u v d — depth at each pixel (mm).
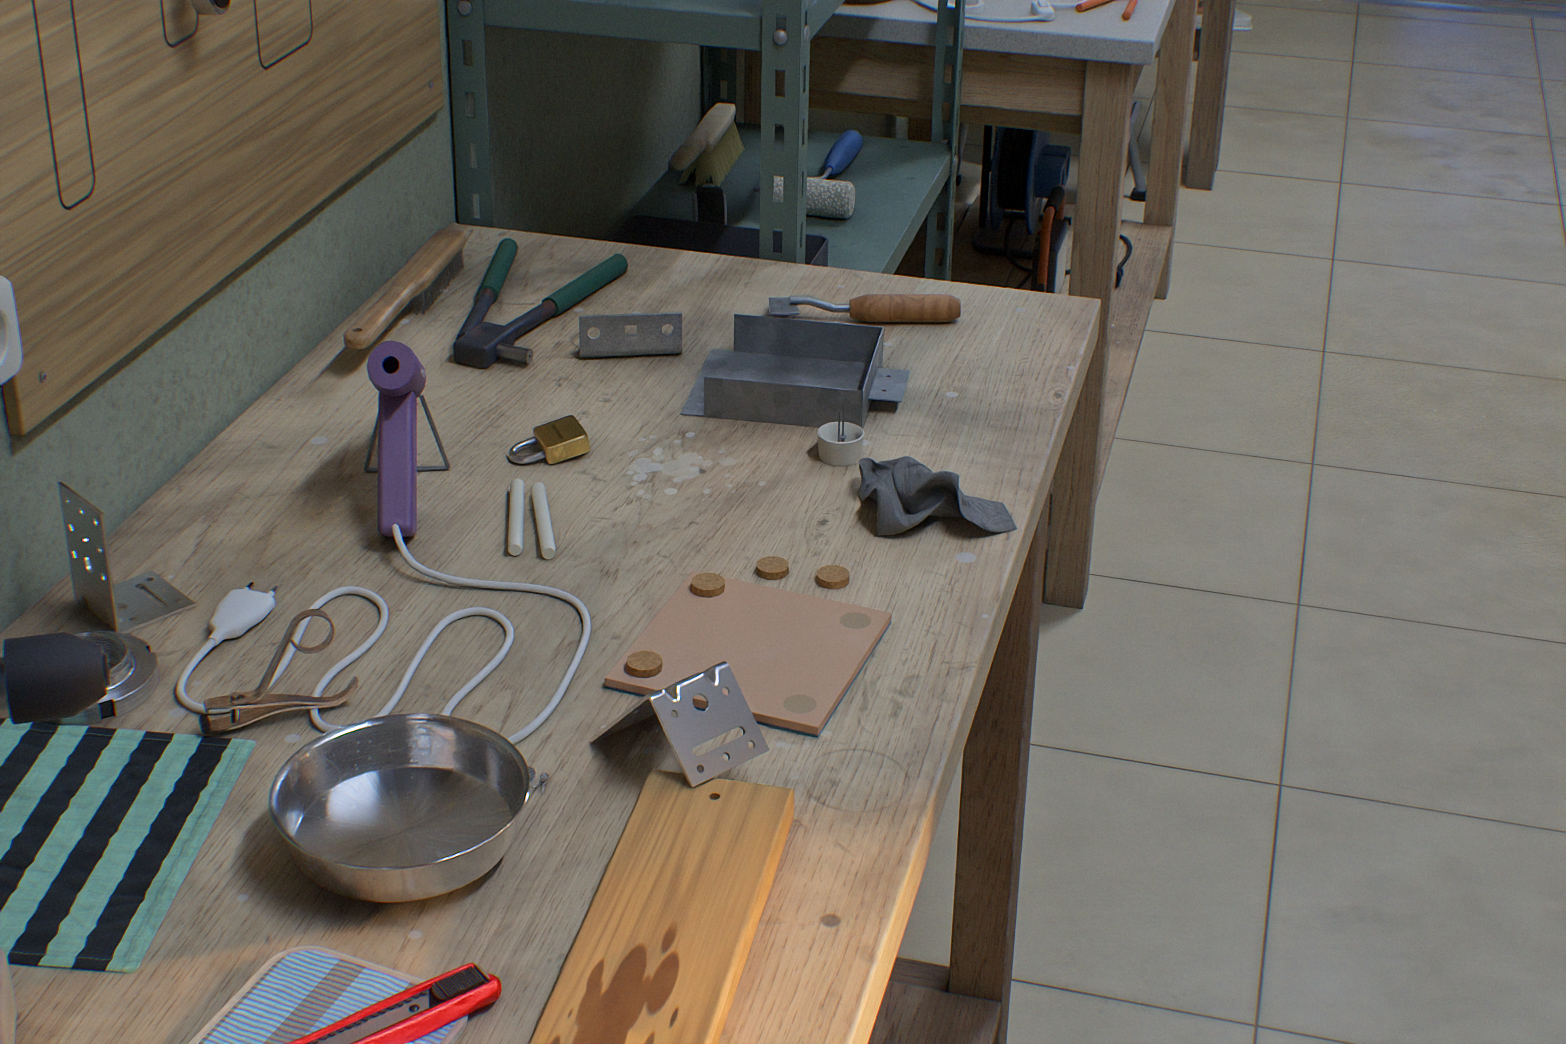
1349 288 4409
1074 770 2918
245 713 1385
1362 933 2629
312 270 1888
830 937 1212
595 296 2006
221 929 1211
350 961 1182
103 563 1457
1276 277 4454
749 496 1668
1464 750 2973
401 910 1228
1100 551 3443
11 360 1379
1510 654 3192
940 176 2874
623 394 1823
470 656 1462
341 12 1850
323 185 1858
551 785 1335
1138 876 2720
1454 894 2698
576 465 1709
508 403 1805
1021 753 2149
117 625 1473
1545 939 2624
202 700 1411
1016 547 1605
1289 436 3812
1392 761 2948
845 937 1213
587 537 1608
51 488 1529
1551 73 5720
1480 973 2568
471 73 2112
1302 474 3686
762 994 1170
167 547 1586
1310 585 3359
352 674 1441
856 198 2770
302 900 1234
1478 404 3938
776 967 1190
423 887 1211
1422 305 4337
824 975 1184
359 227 1970
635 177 2751
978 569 1575
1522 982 2555
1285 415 3886
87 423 1564
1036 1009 2502
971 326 1958
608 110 2613
